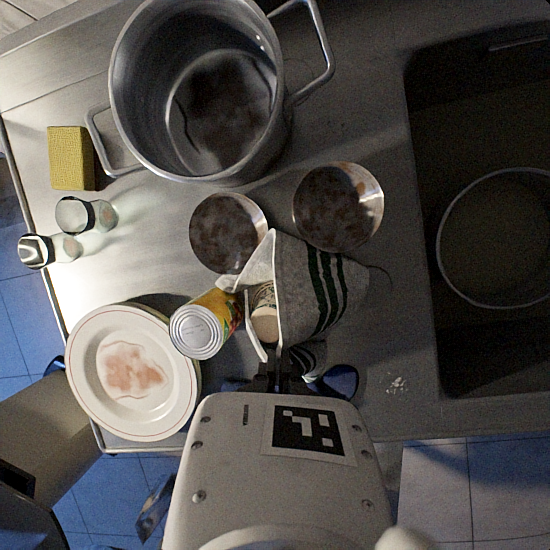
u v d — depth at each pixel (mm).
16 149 492
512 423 429
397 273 420
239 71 402
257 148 306
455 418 444
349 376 452
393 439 462
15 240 1609
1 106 466
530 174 530
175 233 469
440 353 579
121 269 498
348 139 398
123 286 504
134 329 488
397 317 431
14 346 1756
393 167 395
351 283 375
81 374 512
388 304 430
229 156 426
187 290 483
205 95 416
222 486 117
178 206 459
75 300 528
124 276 500
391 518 113
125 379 511
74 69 419
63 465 1271
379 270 423
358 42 374
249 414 162
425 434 453
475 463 1377
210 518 105
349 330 448
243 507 108
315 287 340
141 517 1470
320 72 388
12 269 1650
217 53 402
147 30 322
